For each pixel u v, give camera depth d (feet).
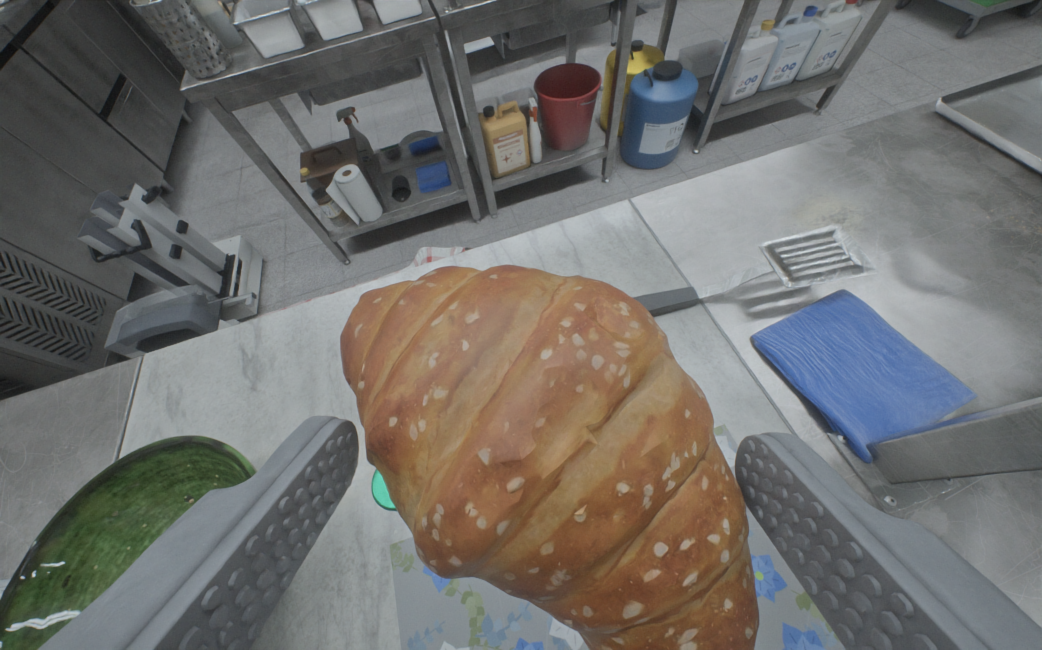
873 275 1.538
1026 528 1.081
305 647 1.142
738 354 1.442
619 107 5.008
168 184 7.381
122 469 1.210
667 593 0.229
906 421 1.219
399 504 0.272
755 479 0.283
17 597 1.057
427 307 0.291
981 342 1.355
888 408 1.242
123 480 1.220
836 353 1.378
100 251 4.058
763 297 1.548
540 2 3.669
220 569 0.179
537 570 0.226
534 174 5.520
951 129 1.891
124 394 1.684
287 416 1.534
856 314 1.436
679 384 0.267
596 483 0.221
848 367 1.347
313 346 1.692
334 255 5.648
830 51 5.519
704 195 1.867
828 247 1.453
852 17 5.180
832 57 5.630
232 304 5.160
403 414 0.252
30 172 4.688
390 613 1.159
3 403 1.739
